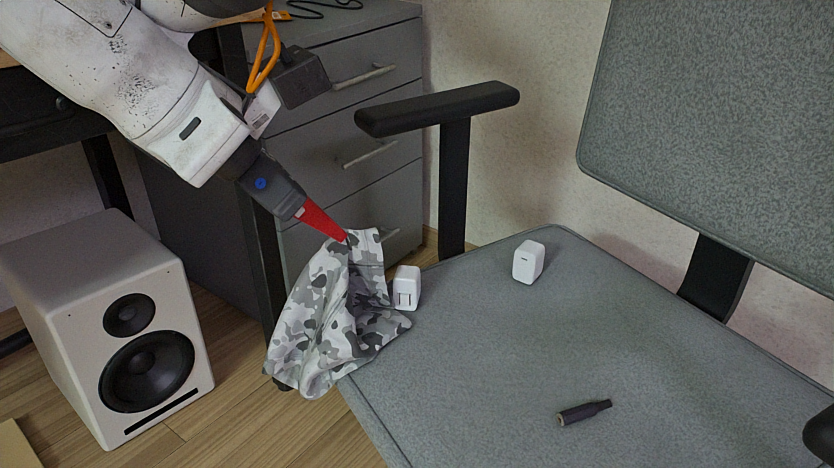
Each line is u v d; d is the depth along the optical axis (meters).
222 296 1.453
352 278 0.677
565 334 0.678
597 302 0.721
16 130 0.614
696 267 0.800
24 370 1.269
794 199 0.600
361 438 1.117
